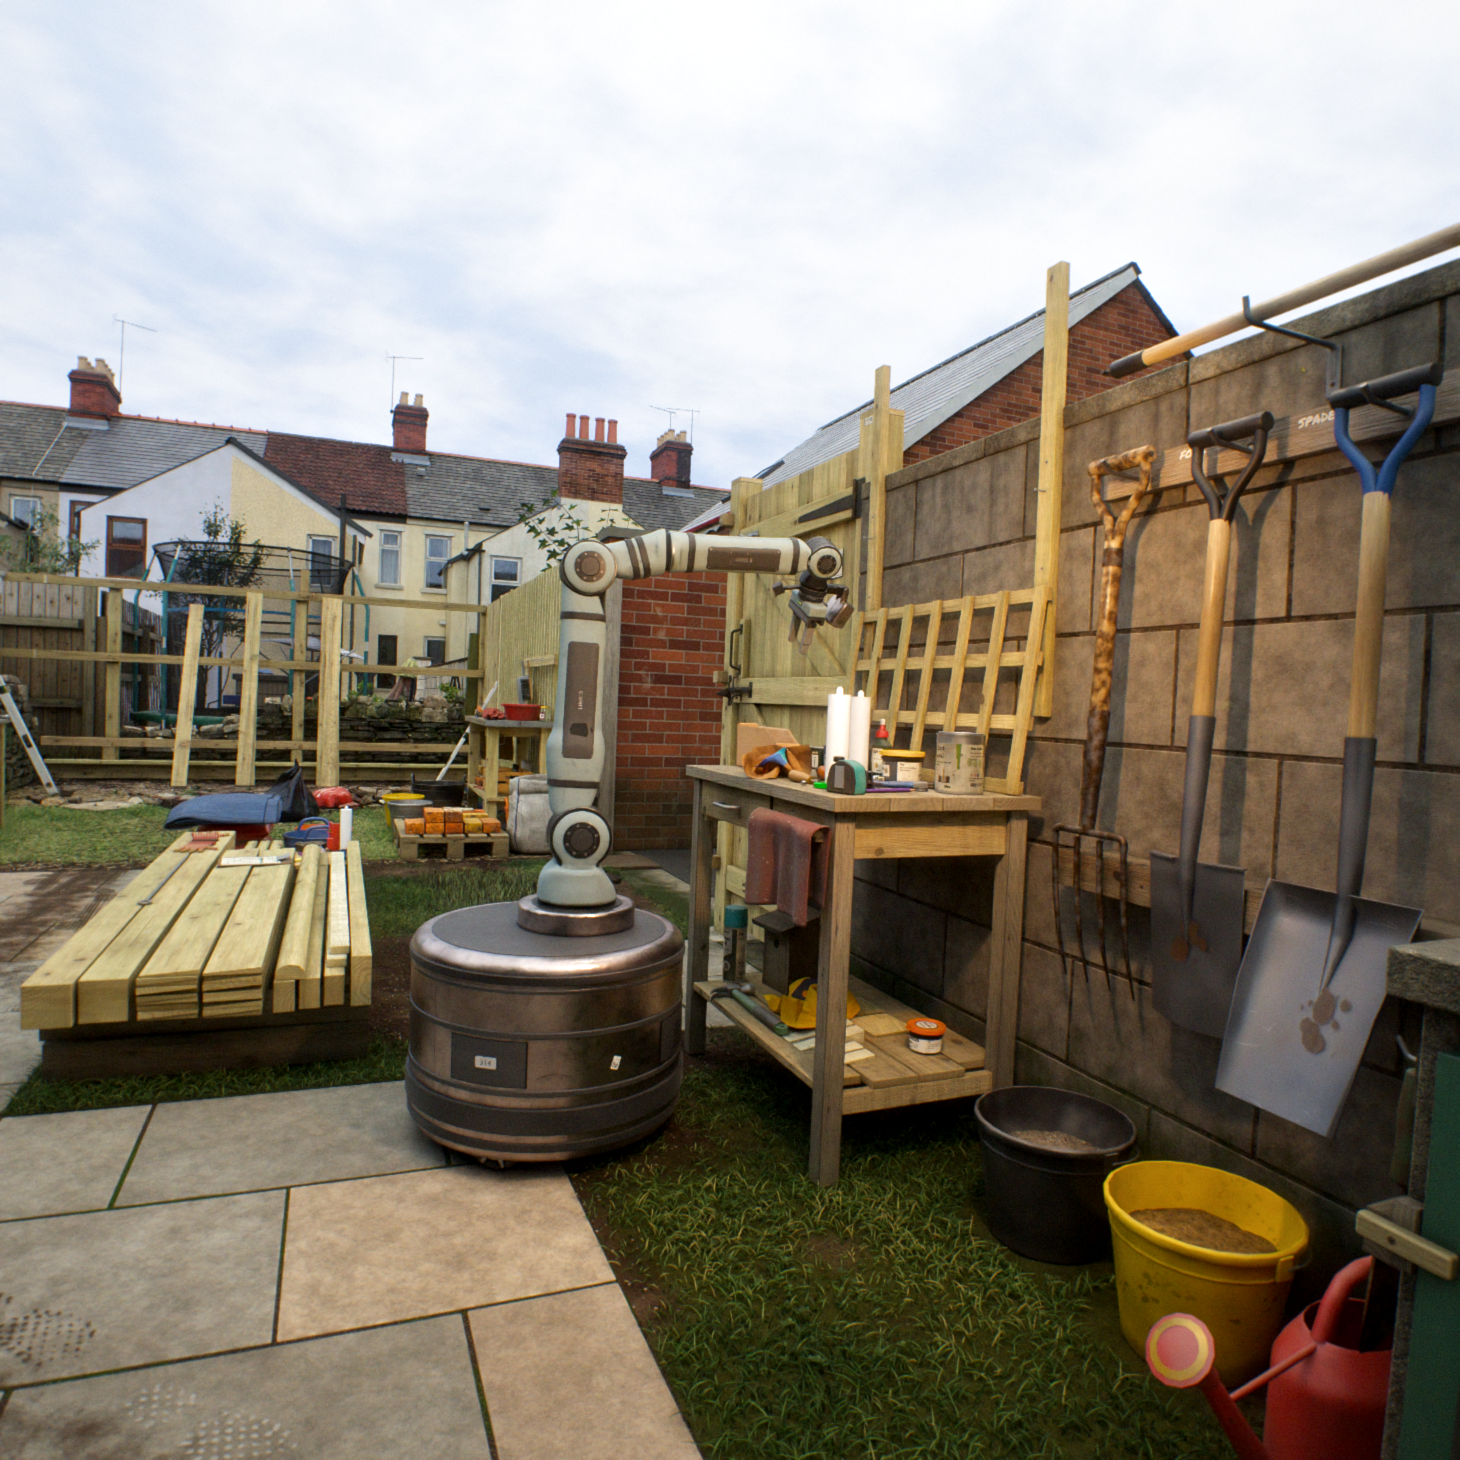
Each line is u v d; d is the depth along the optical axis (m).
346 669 9.576
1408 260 1.186
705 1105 2.242
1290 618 1.532
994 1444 1.213
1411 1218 0.815
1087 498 1.962
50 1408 1.188
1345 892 1.318
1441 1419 0.783
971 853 1.981
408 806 6.091
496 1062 1.823
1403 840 1.352
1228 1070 1.373
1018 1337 1.423
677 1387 1.290
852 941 2.815
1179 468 1.714
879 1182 1.902
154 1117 2.033
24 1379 1.236
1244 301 1.378
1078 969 1.954
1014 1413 1.252
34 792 7.614
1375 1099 1.375
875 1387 1.299
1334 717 1.455
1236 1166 1.591
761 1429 1.228
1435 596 1.318
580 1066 1.846
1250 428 1.501
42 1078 2.155
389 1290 1.484
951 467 2.401
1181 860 1.554
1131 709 1.840
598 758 2.096
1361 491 1.421
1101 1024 1.890
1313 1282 1.452
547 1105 1.830
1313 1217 1.458
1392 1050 1.356
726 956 2.564
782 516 3.440
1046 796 2.057
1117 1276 1.433
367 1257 1.570
